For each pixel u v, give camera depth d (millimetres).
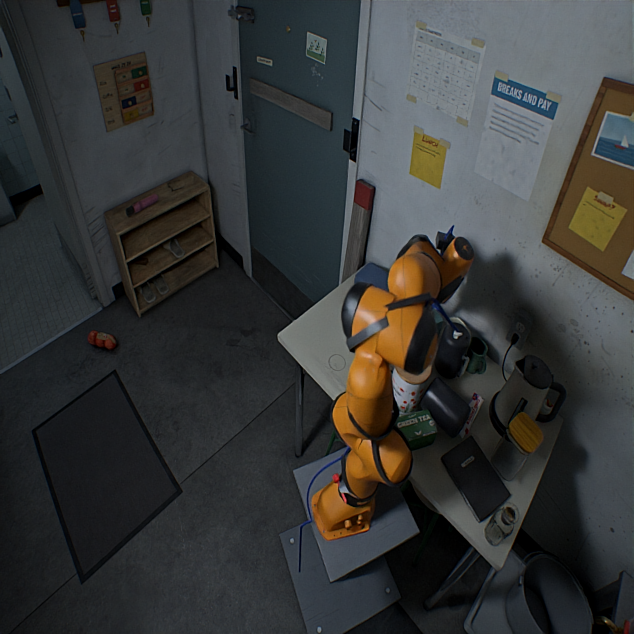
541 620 1429
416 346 706
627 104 820
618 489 1188
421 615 1490
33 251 3035
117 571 1545
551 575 1407
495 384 1366
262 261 2661
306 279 2313
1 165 3296
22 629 1376
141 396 2164
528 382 1101
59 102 1867
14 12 1566
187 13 2175
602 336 1070
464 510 1061
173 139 2504
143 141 2346
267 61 1842
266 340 2490
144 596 1492
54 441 1921
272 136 2050
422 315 730
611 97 839
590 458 1237
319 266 2161
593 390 1150
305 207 2060
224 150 2510
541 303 1207
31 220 3356
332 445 2027
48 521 1652
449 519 1058
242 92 2110
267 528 1729
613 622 1150
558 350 1210
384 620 1476
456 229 1382
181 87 2377
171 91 2338
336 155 1732
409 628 1454
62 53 1778
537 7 897
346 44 1442
